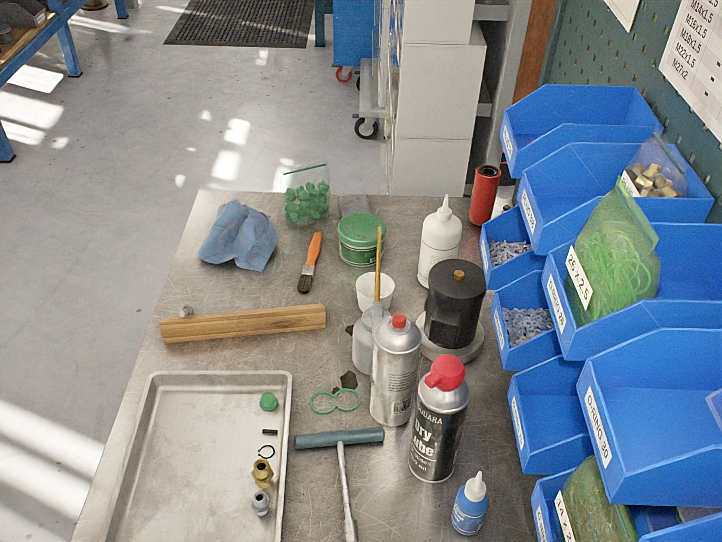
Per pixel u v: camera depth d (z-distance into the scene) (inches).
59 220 107.58
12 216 108.10
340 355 40.40
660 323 20.00
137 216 108.96
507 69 48.23
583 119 31.85
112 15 179.46
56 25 137.84
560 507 23.05
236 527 31.57
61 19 140.04
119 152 124.45
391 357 32.41
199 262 46.85
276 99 143.08
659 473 16.29
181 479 33.46
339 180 118.89
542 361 29.77
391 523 32.09
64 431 76.38
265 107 140.07
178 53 160.83
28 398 79.88
